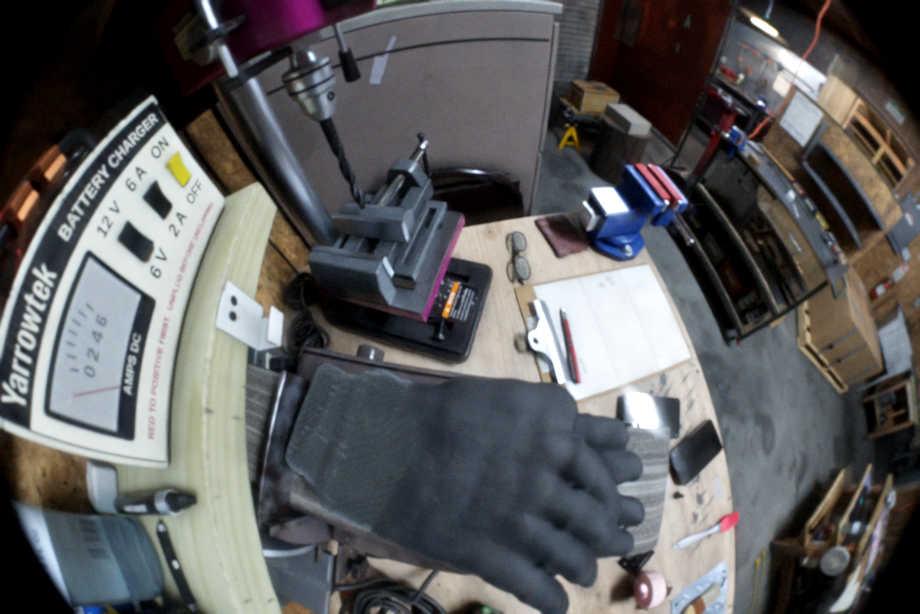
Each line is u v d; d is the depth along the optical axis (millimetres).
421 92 379
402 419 139
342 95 346
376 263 280
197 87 112
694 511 302
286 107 328
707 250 1323
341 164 237
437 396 146
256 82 160
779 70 956
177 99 122
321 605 146
